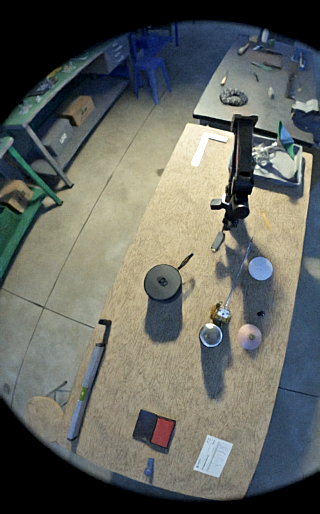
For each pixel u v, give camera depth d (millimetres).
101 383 788
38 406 1026
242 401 779
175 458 705
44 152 1625
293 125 1276
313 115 1181
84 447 701
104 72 1973
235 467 696
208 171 1129
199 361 826
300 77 1492
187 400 778
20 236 1738
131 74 2368
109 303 892
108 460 690
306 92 1417
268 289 926
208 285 926
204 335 746
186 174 1120
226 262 963
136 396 777
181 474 684
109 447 708
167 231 1008
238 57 1562
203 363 824
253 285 930
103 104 2300
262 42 1716
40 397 1047
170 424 736
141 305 892
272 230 1021
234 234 1010
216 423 752
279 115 1304
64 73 1506
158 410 763
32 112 1320
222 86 1396
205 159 1156
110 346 835
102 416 747
